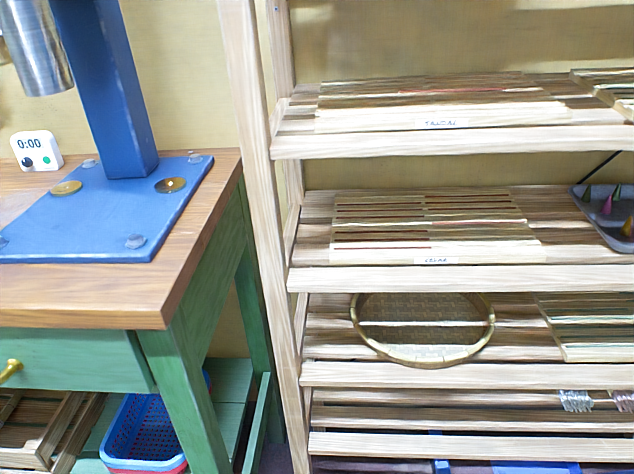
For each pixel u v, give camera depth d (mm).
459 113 542
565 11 678
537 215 748
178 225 618
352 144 520
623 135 488
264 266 619
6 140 884
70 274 539
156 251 559
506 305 857
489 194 782
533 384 705
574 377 706
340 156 527
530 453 813
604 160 799
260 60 493
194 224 616
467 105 565
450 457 830
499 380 714
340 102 612
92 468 917
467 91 611
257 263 970
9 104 842
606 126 513
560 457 804
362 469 1184
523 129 523
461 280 616
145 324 487
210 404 656
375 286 626
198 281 623
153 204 645
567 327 777
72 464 920
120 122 672
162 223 597
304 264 693
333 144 525
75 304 491
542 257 630
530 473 1134
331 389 970
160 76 789
